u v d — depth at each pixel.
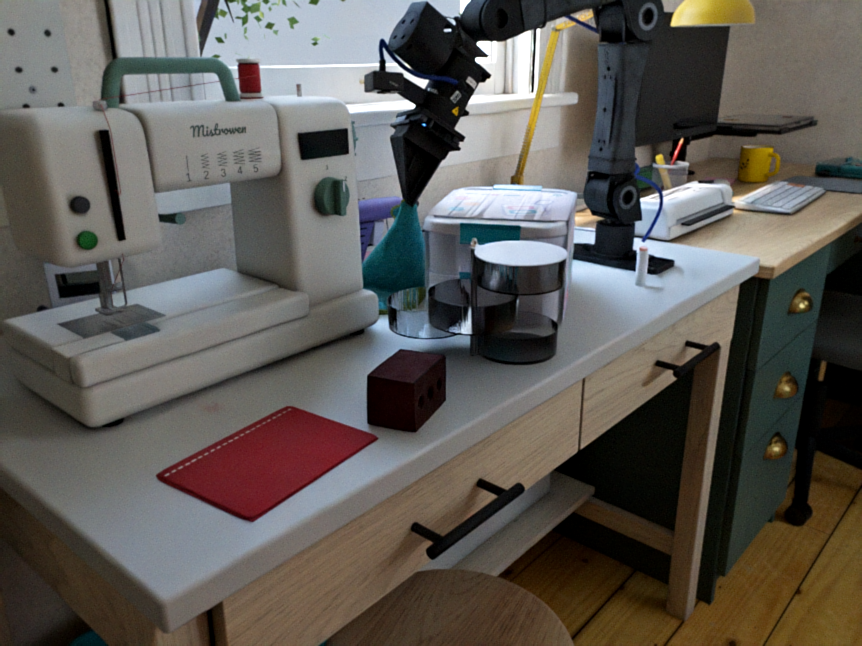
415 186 1.005
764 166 2.047
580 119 1.918
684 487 1.434
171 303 0.811
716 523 1.502
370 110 1.302
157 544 0.541
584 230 1.467
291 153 0.820
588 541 1.734
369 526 0.647
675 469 1.531
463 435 0.705
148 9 1.003
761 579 1.640
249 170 0.791
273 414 0.724
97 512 0.579
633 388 1.018
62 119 0.651
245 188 0.876
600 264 1.234
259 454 0.653
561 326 0.960
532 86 1.713
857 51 2.236
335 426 0.700
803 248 1.390
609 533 1.687
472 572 0.978
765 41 2.388
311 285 0.876
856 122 2.282
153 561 0.523
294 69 1.290
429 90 0.987
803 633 1.492
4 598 1.053
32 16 0.897
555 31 1.499
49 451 0.668
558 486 1.633
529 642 0.866
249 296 0.848
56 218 0.654
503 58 1.719
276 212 0.848
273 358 0.827
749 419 1.414
